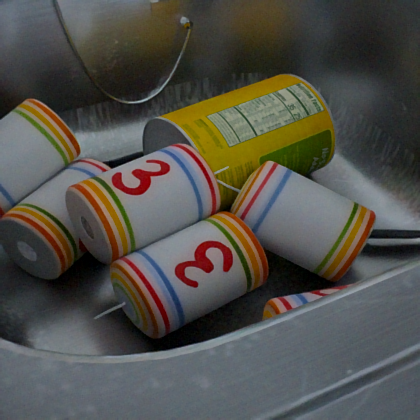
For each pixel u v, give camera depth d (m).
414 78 0.432
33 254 0.397
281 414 0.173
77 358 0.189
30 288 0.404
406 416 0.164
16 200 0.406
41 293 0.401
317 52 0.509
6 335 0.366
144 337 0.377
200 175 0.377
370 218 0.386
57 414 0.173
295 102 0.441
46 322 0.383
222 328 0.383
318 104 0.447
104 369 0.185
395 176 0.467
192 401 0.177
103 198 0.355
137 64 0.499
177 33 0.499
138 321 0.359
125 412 0.174
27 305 0.393
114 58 0.487
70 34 0.460
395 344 0.192
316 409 0.166
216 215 0.385
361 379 0.181
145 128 0.448
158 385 0.181
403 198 0.460
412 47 0.425
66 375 0.183
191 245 0.363
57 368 0.185
